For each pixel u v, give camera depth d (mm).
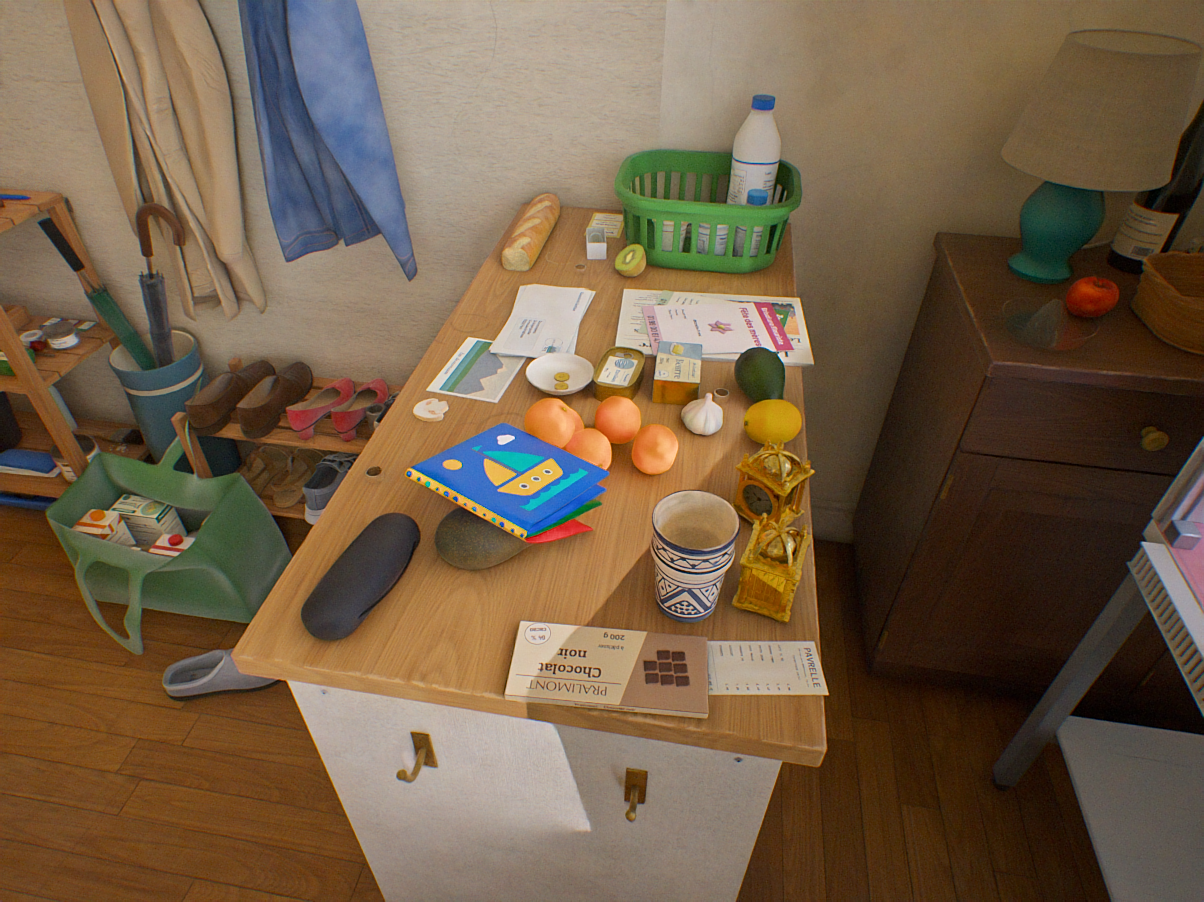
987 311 1200
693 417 952
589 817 847
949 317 1348
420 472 749
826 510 1940
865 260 1518
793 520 839
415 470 751
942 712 1613
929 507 1335
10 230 1834
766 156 1294
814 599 761
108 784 1480
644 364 1062
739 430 974
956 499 1281
